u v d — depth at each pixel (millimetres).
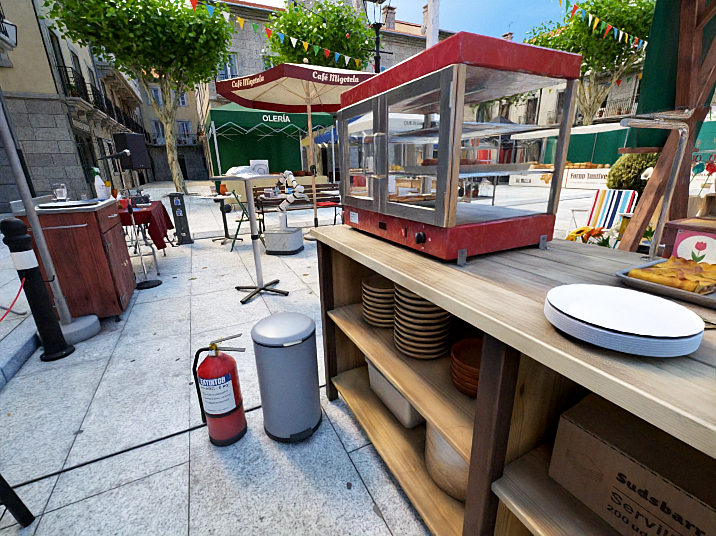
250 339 2229
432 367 1044
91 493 1188
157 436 1434
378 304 1261
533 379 660
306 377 1331
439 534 900
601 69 15633
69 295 2349
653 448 547
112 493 1186
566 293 541
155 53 11410
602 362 417
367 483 1199
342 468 1260
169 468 1282
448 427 805
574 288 554
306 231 5917
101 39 10215
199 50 11529
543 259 860
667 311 471
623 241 2186
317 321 2463
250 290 3126
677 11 1884
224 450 1355
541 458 715
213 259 4229
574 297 538
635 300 513
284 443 1381
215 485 1206
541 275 740
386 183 995
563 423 626
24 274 1869
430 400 898
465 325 1308
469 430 794
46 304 1984
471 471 692
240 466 1280
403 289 1051
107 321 2552
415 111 1295
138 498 1165
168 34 11017
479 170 859
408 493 1015
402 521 1068
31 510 1134
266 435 1425
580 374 421
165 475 1251
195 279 3477
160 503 1146
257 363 1316
